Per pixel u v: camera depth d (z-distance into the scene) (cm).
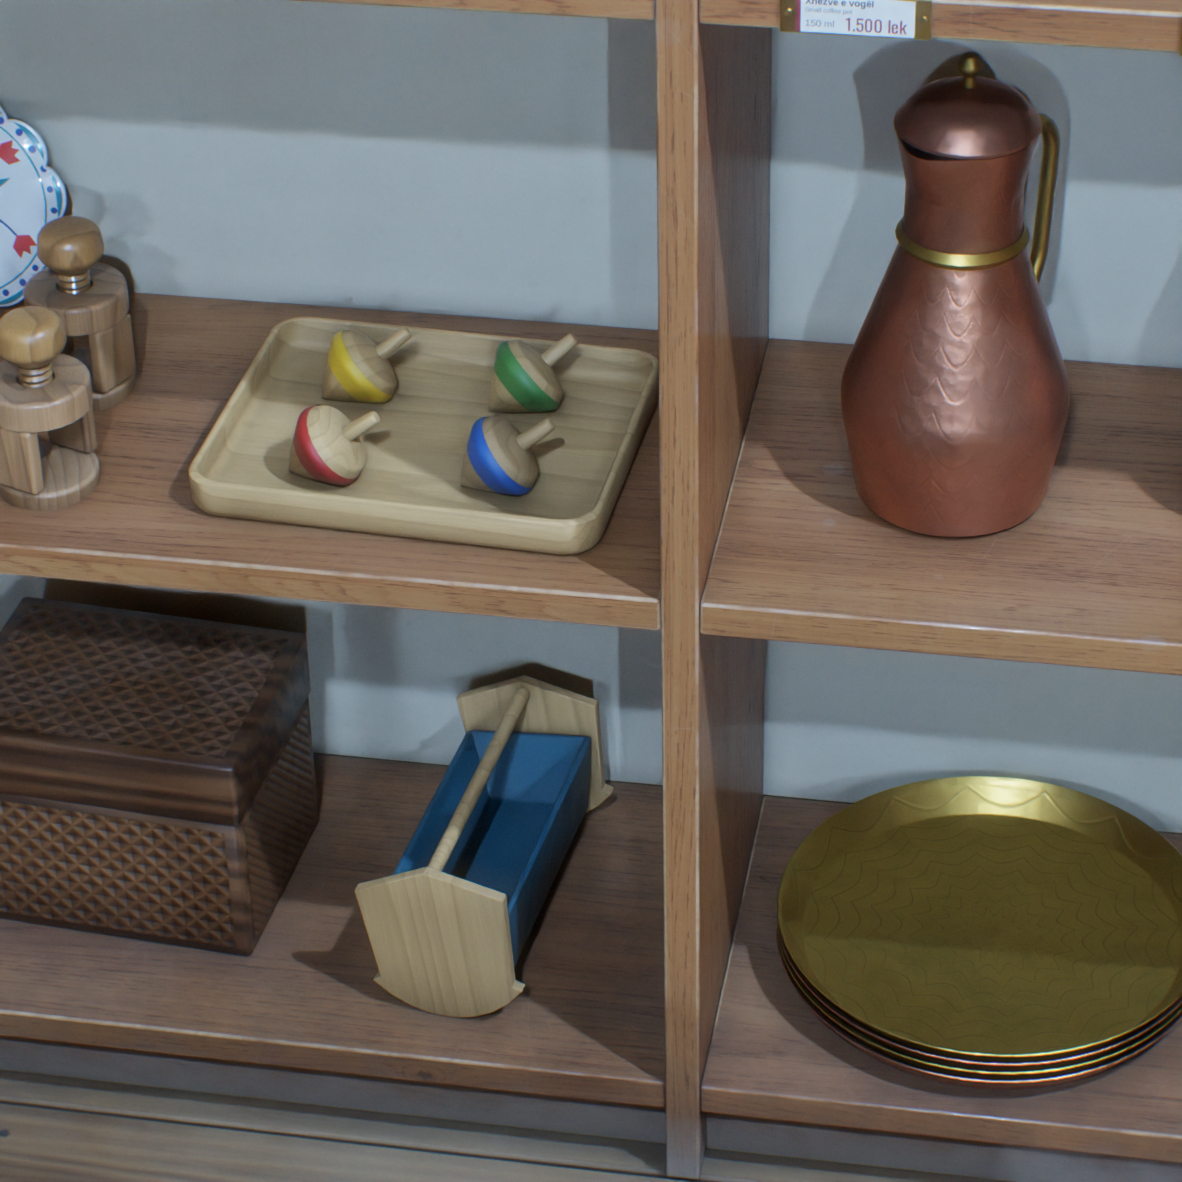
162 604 238.3
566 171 213.4
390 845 234.6
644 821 236.3
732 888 223.6
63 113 217.4
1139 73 202.9
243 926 223.7
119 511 202.3
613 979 222.8
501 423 201.2
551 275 217.9
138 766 217.5
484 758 224.2
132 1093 226.3
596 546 198.3
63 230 207.3
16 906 227.8
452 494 202.2
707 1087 214.2
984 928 222.6
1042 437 194.7
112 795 219.5
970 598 193.2
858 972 219.3
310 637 237.7
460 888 213.5
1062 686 228.9
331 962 224.7
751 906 228.6
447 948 216.7
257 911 225.1
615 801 238.2
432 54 210.5
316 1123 223.7
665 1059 213.2
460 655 236.3
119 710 221.2
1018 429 193.3
